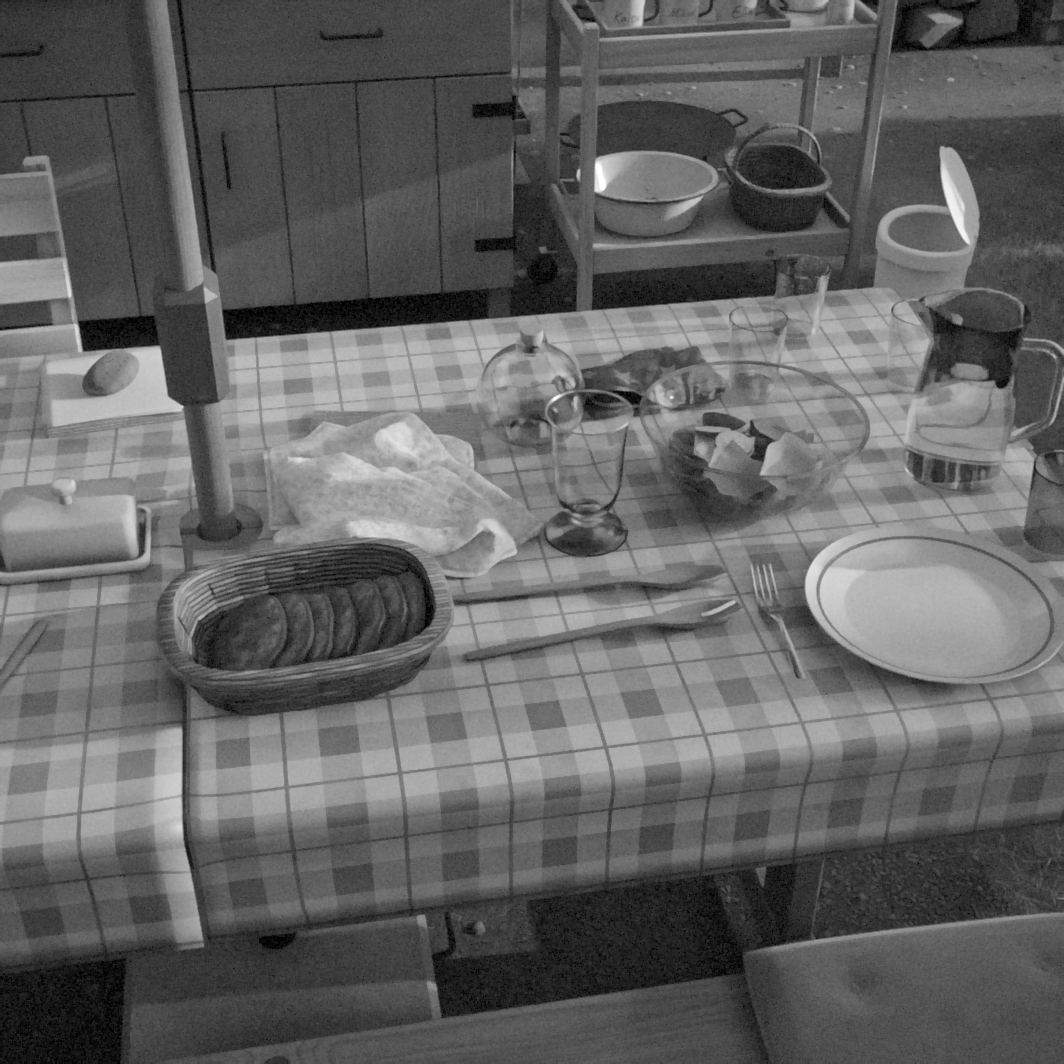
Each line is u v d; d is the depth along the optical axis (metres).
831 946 1.486
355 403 1.855
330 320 3.634
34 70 3.050
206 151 3.209
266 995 1.941
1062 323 3.621
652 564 1.586
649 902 2.167
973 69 5.165
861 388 1.890
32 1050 1.961
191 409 1.532
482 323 2.025
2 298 2.172
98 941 1.342
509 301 3.568
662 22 3.195
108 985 2.041
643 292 3.763
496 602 1.532
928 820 1.455
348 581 1.520
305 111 3.198
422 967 1.978
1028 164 4.462
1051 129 4.699
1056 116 4.793
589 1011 1.475
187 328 1.468
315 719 1.385
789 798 1.401
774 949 1.499
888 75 5.108
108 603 1.529
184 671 1.345
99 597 1.537
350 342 1.977
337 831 1.310
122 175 3.205
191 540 1.620
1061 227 4.091
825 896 2.177
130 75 3.090
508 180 3.369
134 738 1.364
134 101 3.122
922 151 4.544
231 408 1.844
